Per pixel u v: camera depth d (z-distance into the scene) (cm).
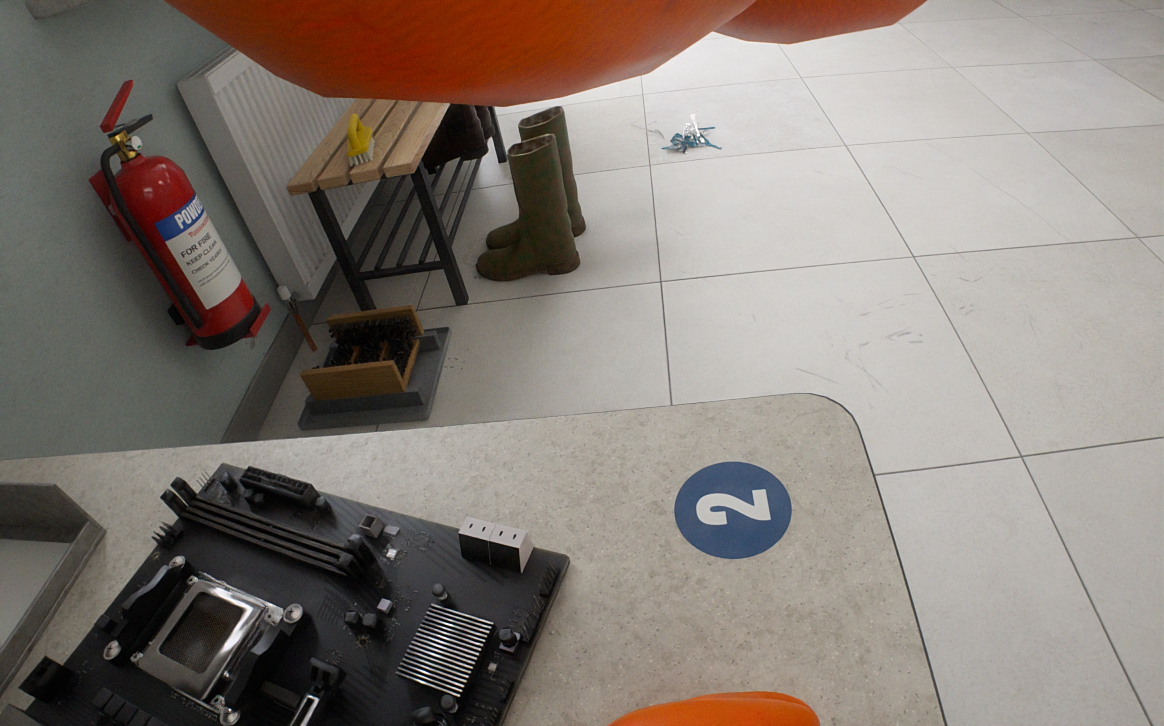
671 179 209.3
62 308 98.8
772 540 30.6
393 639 29.2
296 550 33.0
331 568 31.9
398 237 209.2
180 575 32.6
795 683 25.6
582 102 269.8
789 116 233.0
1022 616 93.8
